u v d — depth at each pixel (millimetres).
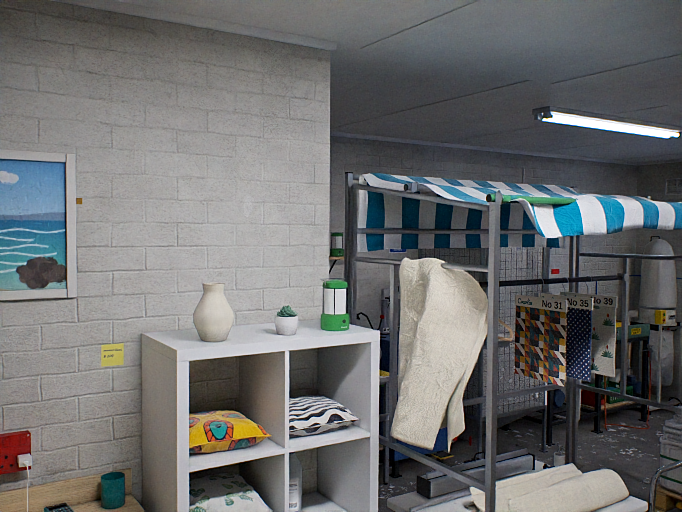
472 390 5233
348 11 2346
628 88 3569
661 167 7124
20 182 2125
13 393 2145
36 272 2161
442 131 5151
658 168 7153
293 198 2670
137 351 2355
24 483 2172
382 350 4995
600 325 3145
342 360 2591
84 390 2263
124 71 2296
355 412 2518
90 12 2229
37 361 2180
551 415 5692
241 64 2528
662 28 2517
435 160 5787
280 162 2633
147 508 2324
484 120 4628
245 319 2576
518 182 6353
